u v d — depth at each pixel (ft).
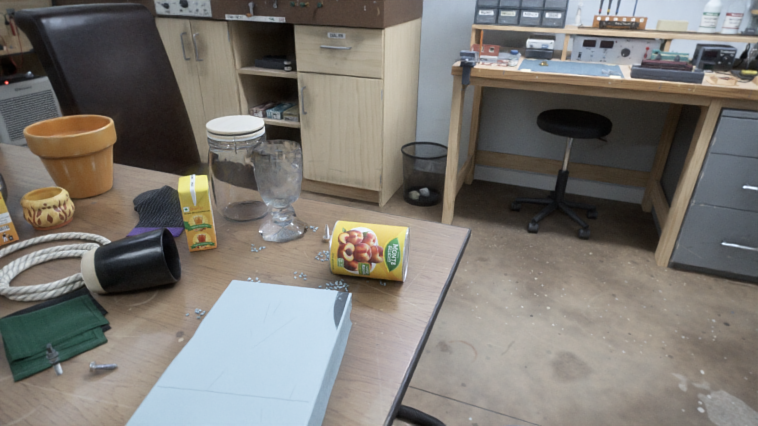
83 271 1.958
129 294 2.073
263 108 8.570
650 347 5.280
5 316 1.877
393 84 7.767
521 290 6.198
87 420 1.494
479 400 4.595
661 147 7.797
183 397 1.379
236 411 1.336
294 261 2.325
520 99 8.596
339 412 1.534
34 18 4.278
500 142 9.058
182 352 1.541
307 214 2.775
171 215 2.709
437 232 2.604
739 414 4.488
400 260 2.044
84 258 1.982
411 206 8.372
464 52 6.336
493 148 9.156
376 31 6.998
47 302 1.970
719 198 6.062
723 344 5.339
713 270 6.564
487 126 9.018
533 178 9.084
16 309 1.973
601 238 7.447
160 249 1.986
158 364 1.710
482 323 5.604
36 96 8.673
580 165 8.659
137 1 8.204
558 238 7.429
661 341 5.369
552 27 6.869
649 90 5.805
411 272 2.254
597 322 5.648
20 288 1.994
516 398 4.622
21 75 8.879
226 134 2.429
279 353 1.547
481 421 4.380
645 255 7.012
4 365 1.695
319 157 8.285
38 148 2.682
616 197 8.683
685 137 7.034
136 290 2.100
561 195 7.698
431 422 4.256
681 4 7.184
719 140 5.793
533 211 8.260
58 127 2.991
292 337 1.613
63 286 2.059
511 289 6.214
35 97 8.669
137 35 5.136
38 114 8.762
